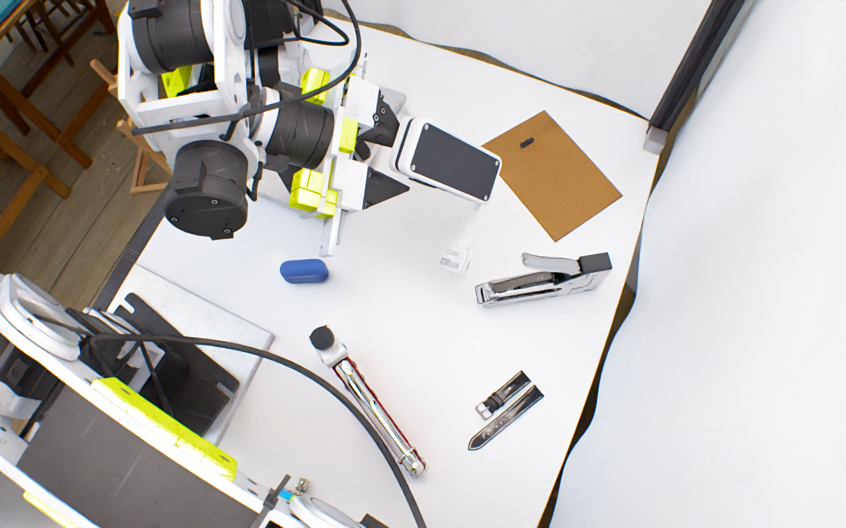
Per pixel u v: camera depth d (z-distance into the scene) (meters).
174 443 0.238
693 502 0.276
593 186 0.748
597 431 0.565
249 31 0.501
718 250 0.400
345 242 0.729
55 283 1.716
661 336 0.475
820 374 0.203
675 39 0.648
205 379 0.634
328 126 0.448
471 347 0.669
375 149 0.773
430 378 0.656
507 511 0.591
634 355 0.540
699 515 0.264
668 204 0.626
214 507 0.239
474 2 0.763
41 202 1.851
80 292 1.700
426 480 0.609
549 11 0.704
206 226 0.389
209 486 0.240
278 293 0.704
